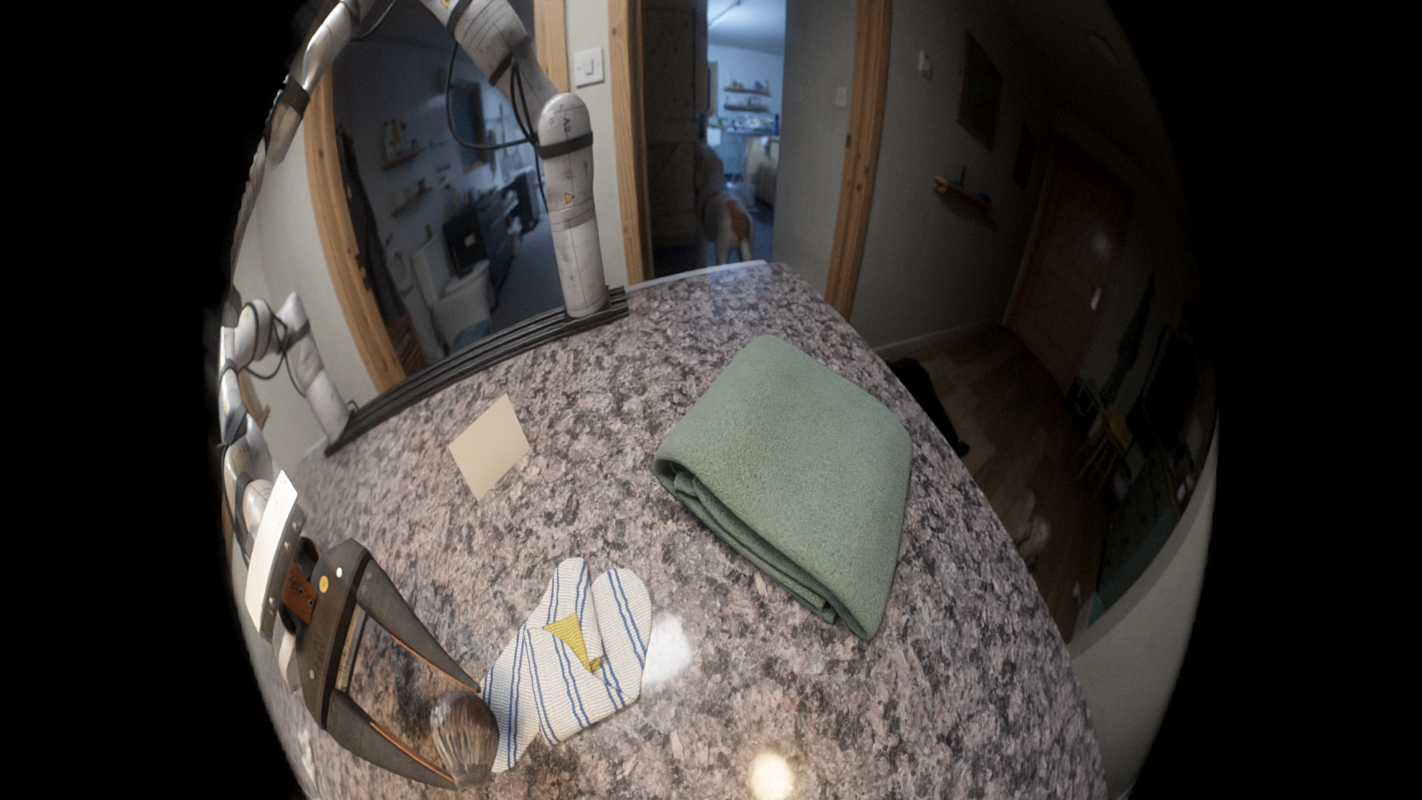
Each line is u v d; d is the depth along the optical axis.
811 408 0.344
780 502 0.270
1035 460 1.267
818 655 0.237
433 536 0.274
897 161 1.045
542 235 3.658
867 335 1.625
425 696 0.157
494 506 0.316
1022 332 2.260
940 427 1.432
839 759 0.177
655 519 0.324
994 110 0.924
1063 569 0.792
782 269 0.730
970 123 0.967
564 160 0.372
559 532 0.306
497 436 0.334
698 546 0.307
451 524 0.290
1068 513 0.980
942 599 0.251
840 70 1.010
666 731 0.198
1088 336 1.332
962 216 1.359
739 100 4.941
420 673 0.169
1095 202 0.870
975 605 0.238
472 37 0.181
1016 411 1.559
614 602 0.262
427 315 1.625
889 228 1.250
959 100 0.875
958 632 0.225
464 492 0.322
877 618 0.223
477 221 1.965
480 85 2.133
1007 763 0.118
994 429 1.445
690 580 0.284
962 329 2.074
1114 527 0.611
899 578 0.274
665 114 2.139
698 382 0.460
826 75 1.105
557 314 0.571
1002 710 0.156
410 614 0.113
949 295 1.747
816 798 0.159
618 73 0.602
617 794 0.160
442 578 0.244
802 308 0.609
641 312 0.588
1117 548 0.495
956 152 1.076
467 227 1.937
